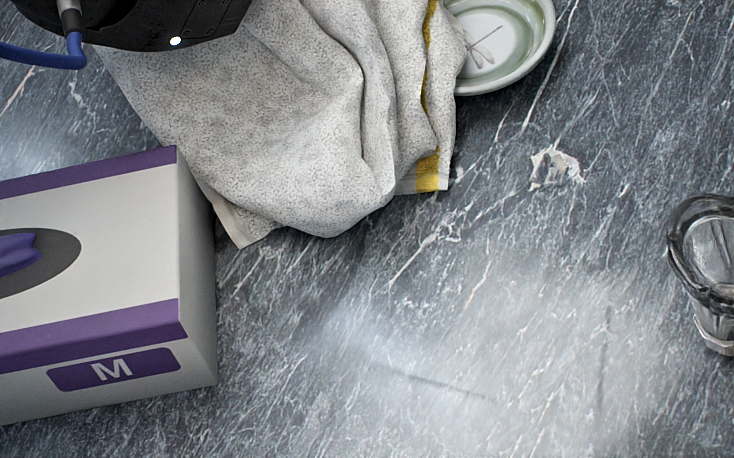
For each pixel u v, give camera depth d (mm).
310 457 818
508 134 908
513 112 916
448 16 946
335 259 885
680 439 780
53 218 857
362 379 838
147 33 843
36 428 864
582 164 885
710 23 922
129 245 835
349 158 856
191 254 851
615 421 793
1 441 864
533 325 834
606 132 894
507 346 830
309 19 891
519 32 937
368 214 897
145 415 854
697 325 792
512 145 903
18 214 864
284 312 872
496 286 852
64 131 983
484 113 920
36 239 851
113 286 823
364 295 867
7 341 817
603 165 882
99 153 967
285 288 881
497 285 852
